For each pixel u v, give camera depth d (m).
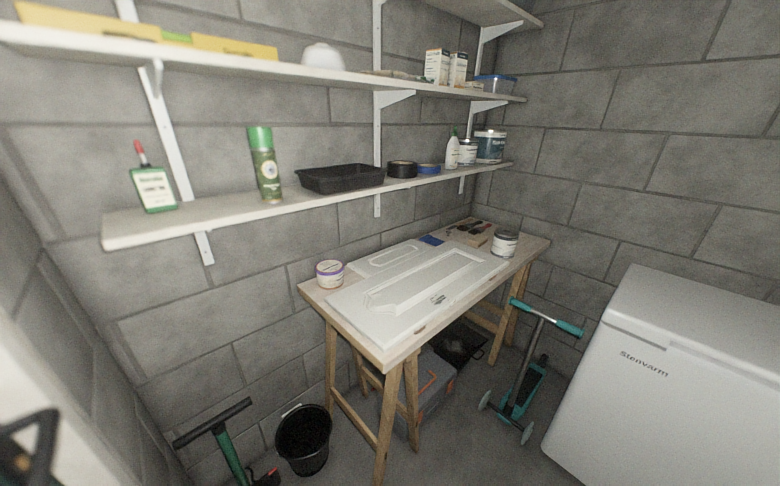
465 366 1.670
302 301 1.067
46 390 0.382
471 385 1.553
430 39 1.057
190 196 0.691
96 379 0.544
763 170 0.899
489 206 1.653
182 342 0.812
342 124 0.929
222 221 0.584
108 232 0.501
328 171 0.899
